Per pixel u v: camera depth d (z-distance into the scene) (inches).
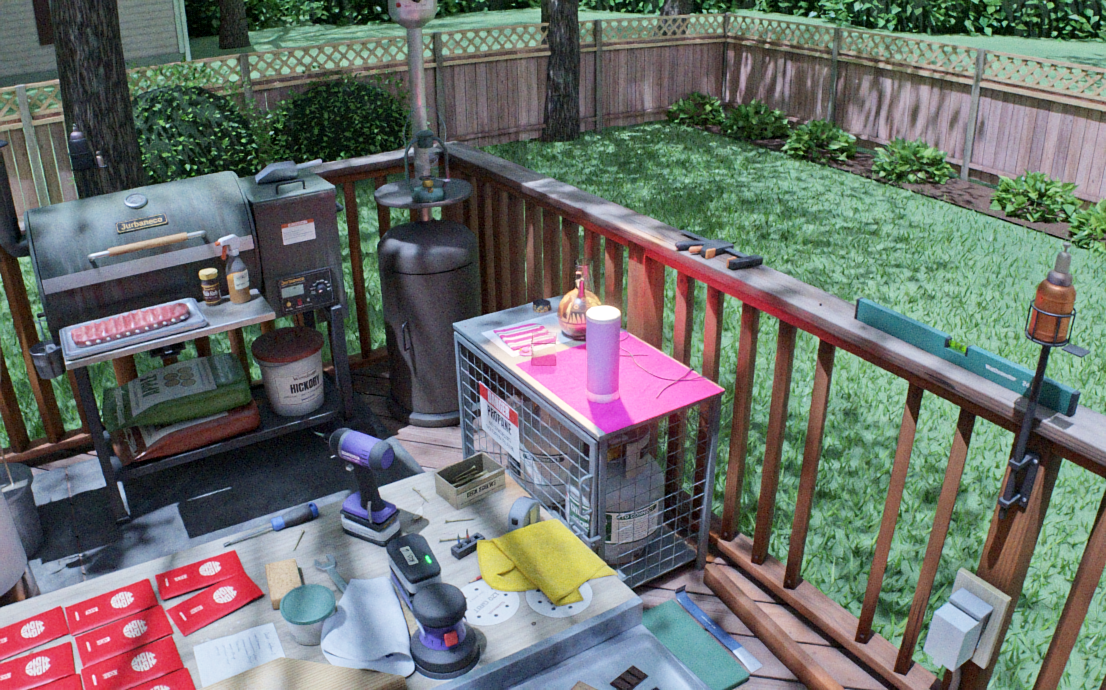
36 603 60.44
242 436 126.71
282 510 122.08
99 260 104.37
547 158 406.57
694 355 218.93
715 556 112.20
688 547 111.37
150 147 303.81
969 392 71.43
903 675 87.29
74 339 98.96
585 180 371.60
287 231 118.61
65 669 54.23
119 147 233.29
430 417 142.67
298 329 135.36
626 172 381.20
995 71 346.39
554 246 131.89
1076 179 327.09
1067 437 63.93
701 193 348.93
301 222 119.28
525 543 67.06
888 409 191.57
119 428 116.40
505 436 110.05
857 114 417.33
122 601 60.70
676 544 112.02
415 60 126.11
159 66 313.66
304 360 128.58
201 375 125.81
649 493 103.58
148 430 121.57
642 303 112.81
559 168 390.59
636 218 113.95
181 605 60.59
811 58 433.11
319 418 131.19
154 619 59.13
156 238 108.04
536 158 399.26
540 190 126.65
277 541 68.25
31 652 55.81
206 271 109.38
